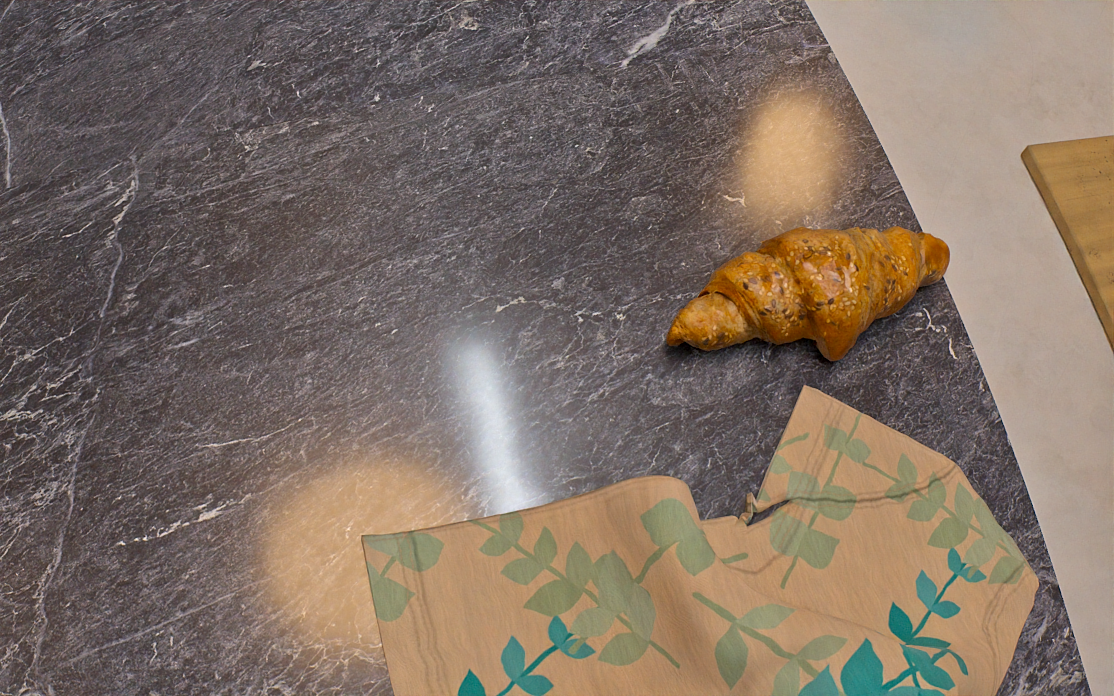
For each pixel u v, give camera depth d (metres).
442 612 0.394
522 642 0.388
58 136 0.488
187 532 0.404
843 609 0.404
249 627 0.390
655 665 0.383
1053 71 0.566
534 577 0.403
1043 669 0.400
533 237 0.477
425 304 0.458
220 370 0.437
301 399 0.434
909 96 0.540
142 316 0.446
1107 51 0.583
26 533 0.397
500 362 0.449
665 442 0.438
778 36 0.549
